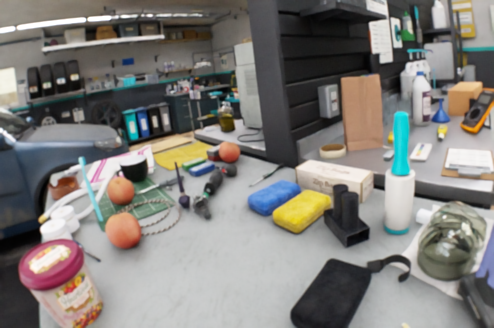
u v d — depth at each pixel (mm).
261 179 758
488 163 534
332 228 457
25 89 3576
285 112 808
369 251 388
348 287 284
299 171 668
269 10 768
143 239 484
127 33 4426
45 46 3360
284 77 800
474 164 552
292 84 829
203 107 5799
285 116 809
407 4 1774
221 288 347
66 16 3145
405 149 399
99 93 4677
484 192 438
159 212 602
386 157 705
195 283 359
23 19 2578
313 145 891
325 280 305
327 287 291
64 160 1711
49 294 208
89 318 246
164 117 5339
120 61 4965
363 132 828
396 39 1505
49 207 610
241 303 314
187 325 272
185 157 1029
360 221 436
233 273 381
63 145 1731
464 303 224
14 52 3364
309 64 887
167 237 493
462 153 633
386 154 716
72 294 234
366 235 427
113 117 4903
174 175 794
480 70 2466
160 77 5640
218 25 6177
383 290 297
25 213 1431
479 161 559
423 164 635
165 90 5740
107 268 381
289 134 824
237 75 1331
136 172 778
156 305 306
